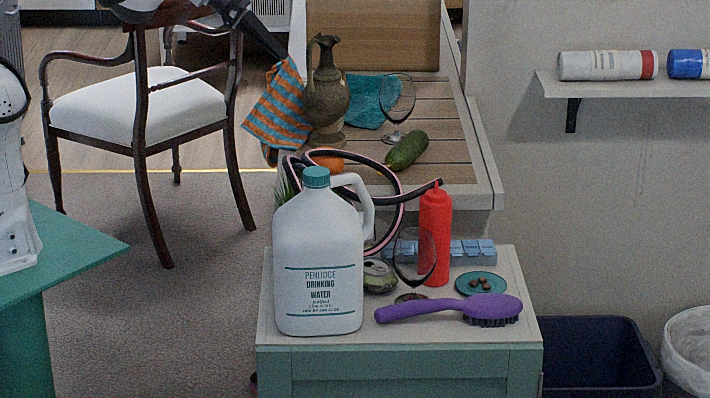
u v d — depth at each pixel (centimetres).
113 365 327.4
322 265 183.0
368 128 241.2
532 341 188.2
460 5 599.4
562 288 281.5
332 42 224.1
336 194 204.1
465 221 221.4
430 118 246.9
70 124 376.7
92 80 534.8
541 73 254.6
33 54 567.4
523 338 188.7
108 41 585.6
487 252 209.2
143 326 345.8
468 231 222.3
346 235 182.4
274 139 233.4
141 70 349.5
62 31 600.1
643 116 262.6
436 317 194.5
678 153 266.7
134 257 383.9
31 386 233.4
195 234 398.6
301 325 187.5
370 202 196.1
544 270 279.3
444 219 197.9
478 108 260.8
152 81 391.3
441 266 201.8
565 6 251.0
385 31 269.2
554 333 279.9
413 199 214.7
